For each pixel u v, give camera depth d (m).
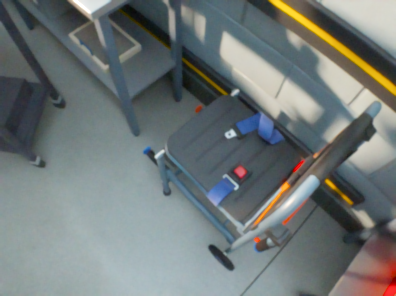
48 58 1.728
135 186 1.460
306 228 1.430
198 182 0.977
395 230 1.042
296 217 1.449
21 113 1.308
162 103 1.647
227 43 1.134
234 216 0.938
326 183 1.241
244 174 0.967
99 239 1.352
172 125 1.599
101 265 1.308
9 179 1.427
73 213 1.389
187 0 1.118
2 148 1.275
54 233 1.345
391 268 1.082
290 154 1.030
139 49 1.345
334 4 0.700
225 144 1.030
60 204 1.400
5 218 1.351
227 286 1.309
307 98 1.021
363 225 1.281
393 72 0.678
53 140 1.525
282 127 1.234
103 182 1.457
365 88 0.810
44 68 1.698
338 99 0.919
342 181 1.159
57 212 1.384
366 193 1.121
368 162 0.999
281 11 0.810
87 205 1.408
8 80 1.281
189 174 0.996
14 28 1.050
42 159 1.481
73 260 1.306
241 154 1.019
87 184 1.448
